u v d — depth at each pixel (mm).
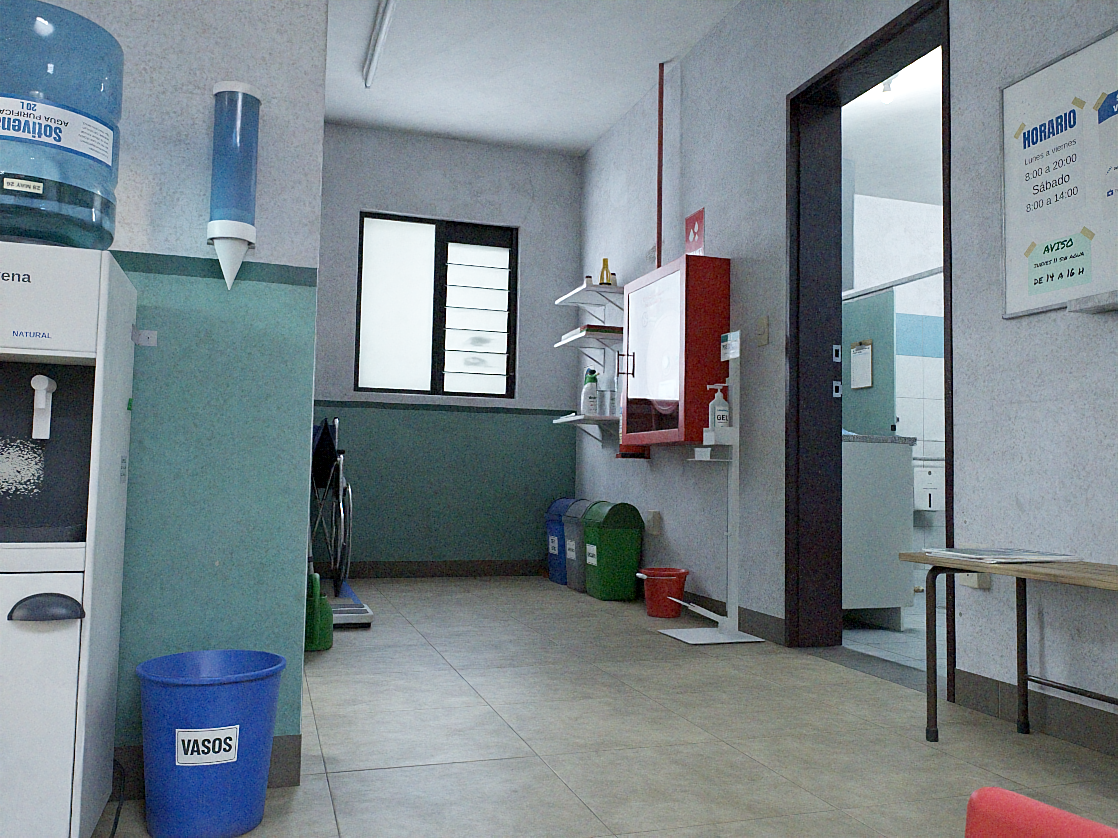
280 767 1788
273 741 1787
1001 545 2435
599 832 1592
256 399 1814
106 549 1497
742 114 3884
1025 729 2272
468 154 5665
